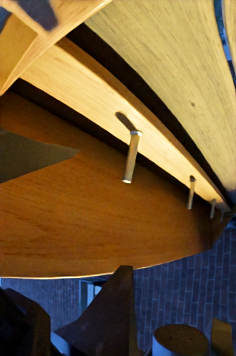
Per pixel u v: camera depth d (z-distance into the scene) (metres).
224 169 0.427
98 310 0.111
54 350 0.070
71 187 0.254
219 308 1.244
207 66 0.163
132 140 0.230
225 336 0.202
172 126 0.279
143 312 1.616
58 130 0.251
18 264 0.173
